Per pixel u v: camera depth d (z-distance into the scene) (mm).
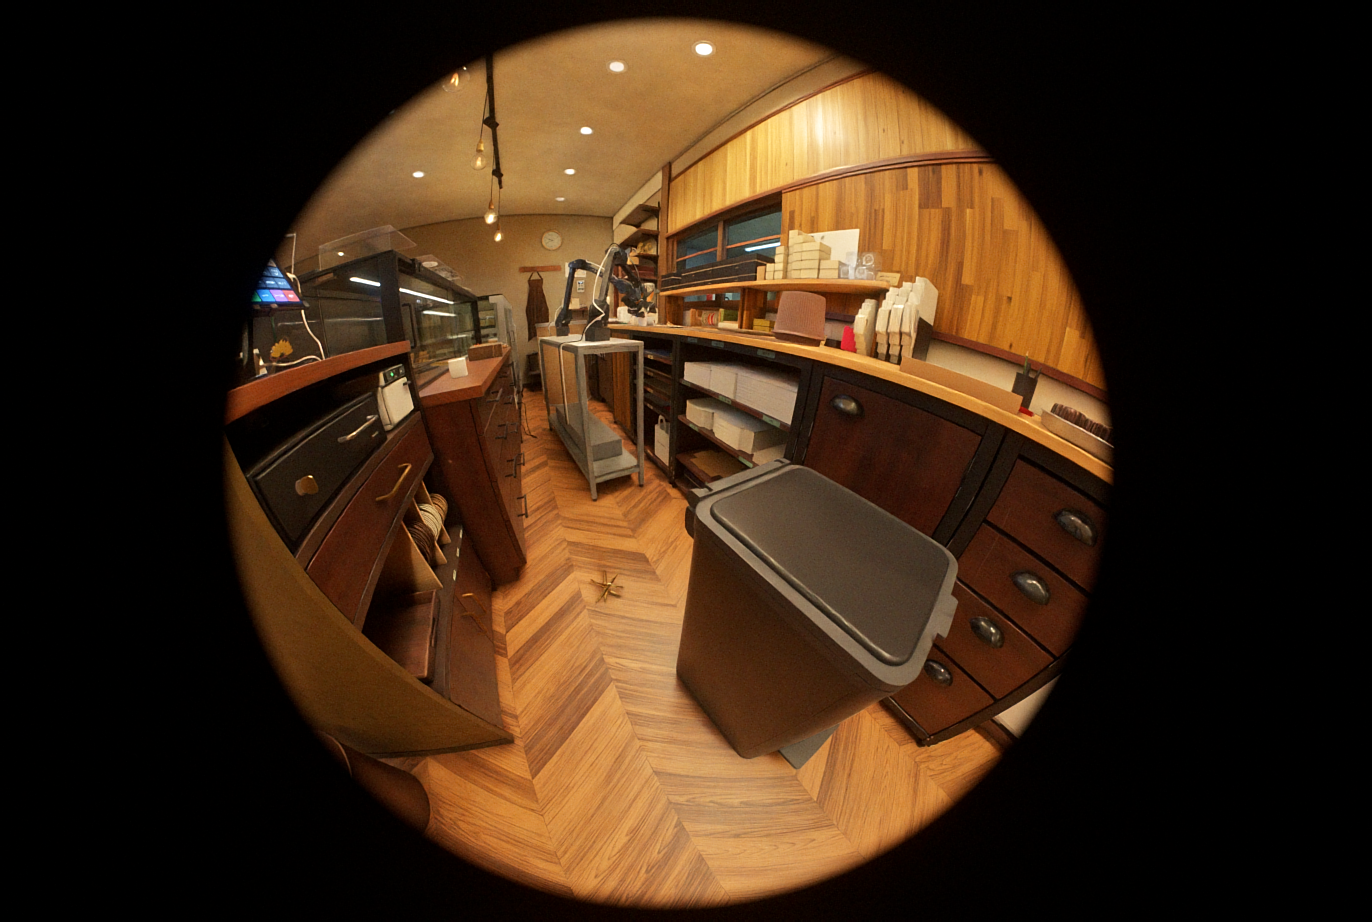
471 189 1671
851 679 202
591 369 3049
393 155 755
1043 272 274
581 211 2812
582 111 973
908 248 649
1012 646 240
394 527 361
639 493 1525
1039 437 212
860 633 214
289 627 124
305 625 138
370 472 316
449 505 691
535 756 444
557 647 743
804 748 418
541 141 1232
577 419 1817
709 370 1091
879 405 506
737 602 357
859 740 454
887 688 170
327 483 210
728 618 386
